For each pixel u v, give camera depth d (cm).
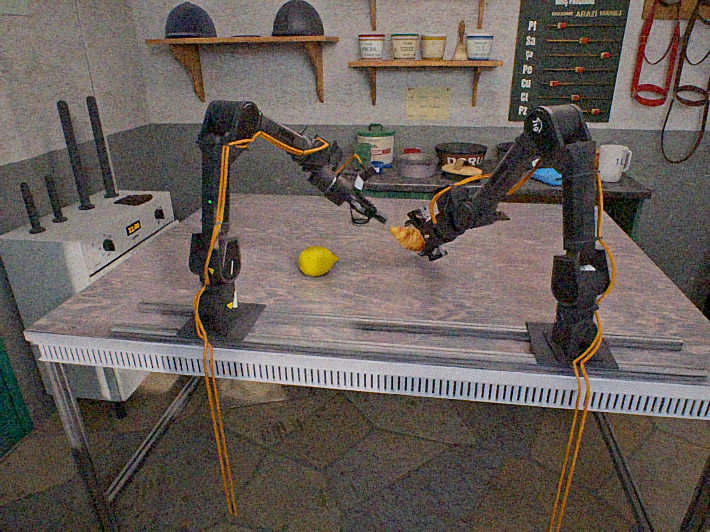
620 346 94.4
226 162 87.5
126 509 149.5
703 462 163.8
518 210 172.3
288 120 239.3
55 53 183.1
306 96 233.5
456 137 231.3
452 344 95.9
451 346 95.3
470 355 89.0
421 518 146.2
